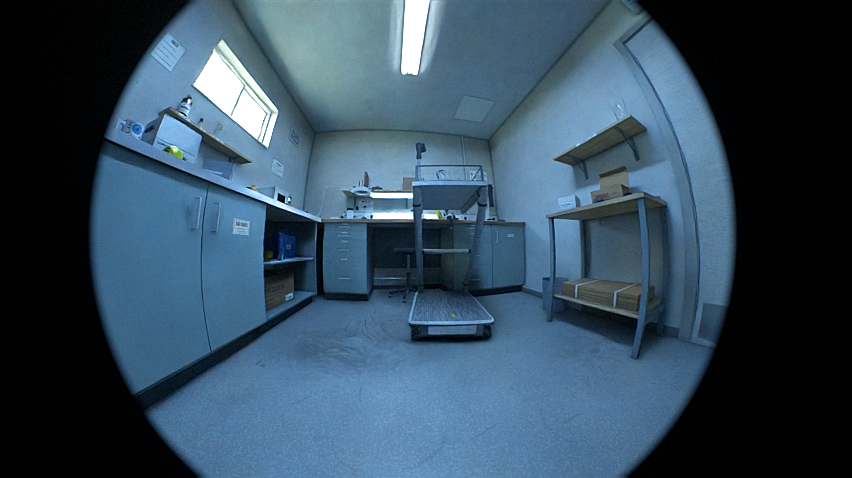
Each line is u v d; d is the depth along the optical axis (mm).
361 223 1689
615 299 587
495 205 2500
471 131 2409
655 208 546
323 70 1287
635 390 257
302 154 2046
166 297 274
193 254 398
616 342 550
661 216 497
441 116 2117
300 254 1559
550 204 1465
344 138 2345
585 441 197
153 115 309
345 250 1616
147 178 213
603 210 739
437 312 1053
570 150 957
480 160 2538
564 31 711
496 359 695
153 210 245
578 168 1106
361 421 380
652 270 558
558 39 801
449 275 1893
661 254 511
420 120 2215
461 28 924
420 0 706
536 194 1656
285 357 643
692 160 297
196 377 324
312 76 1331
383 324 1161
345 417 387
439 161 2462
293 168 1873
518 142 1866
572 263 1204
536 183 1643
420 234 1182
